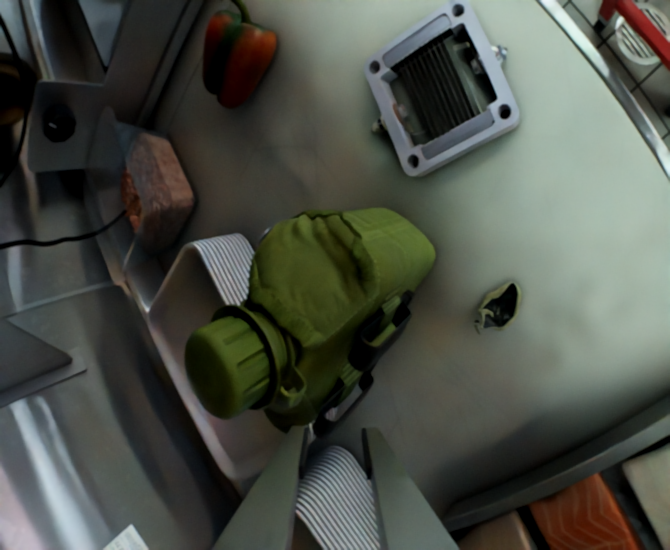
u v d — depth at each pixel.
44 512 0.284
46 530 0.277
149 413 0.434
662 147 0.197
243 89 0.332
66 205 0.482
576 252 0.247
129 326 0.475
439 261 0.310
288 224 0.206
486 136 0.247
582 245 0.244
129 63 0.381
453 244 0.300
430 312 0.324
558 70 0.226
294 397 0.174
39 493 0.290
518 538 0.265
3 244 0.309
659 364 0.224
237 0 0.291
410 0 0.270
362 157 0.327
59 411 0.350
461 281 0.303
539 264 0.265
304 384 0.182
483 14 0.244
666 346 0.219
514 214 0.268
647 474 0.202
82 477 0.333
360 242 0.181
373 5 0.288
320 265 0.186
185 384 0.437
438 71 0.263
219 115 0.412
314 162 0.355
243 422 0.390
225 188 0.429
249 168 0.402
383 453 0.145
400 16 0.278
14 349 0.272
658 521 0.192
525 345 0.283
